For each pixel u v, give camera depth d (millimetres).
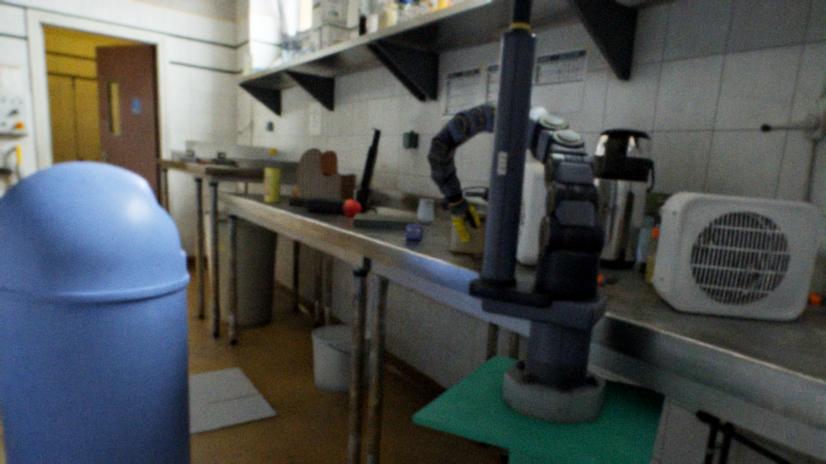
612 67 1683
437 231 2043
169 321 1558
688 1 1546
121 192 1439
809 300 1133
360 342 1850
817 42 1291
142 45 5131
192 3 5092
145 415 1528
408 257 1453
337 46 2648
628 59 1694
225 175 3215
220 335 3462
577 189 836
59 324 1367
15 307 1355
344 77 3409
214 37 5248
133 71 5236
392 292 3067
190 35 5129
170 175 5260
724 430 1432
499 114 804
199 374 2811
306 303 4178
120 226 1404
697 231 974
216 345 3276
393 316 3074
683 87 1574
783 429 743
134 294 1439
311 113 3875
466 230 1381
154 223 1483
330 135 3637
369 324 3328
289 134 4279
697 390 843
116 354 1441
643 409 910
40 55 4532
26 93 4533
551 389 841
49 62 6645
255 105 4962
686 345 809
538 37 2031
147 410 1531
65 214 1343
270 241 3629
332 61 3105
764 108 1397
